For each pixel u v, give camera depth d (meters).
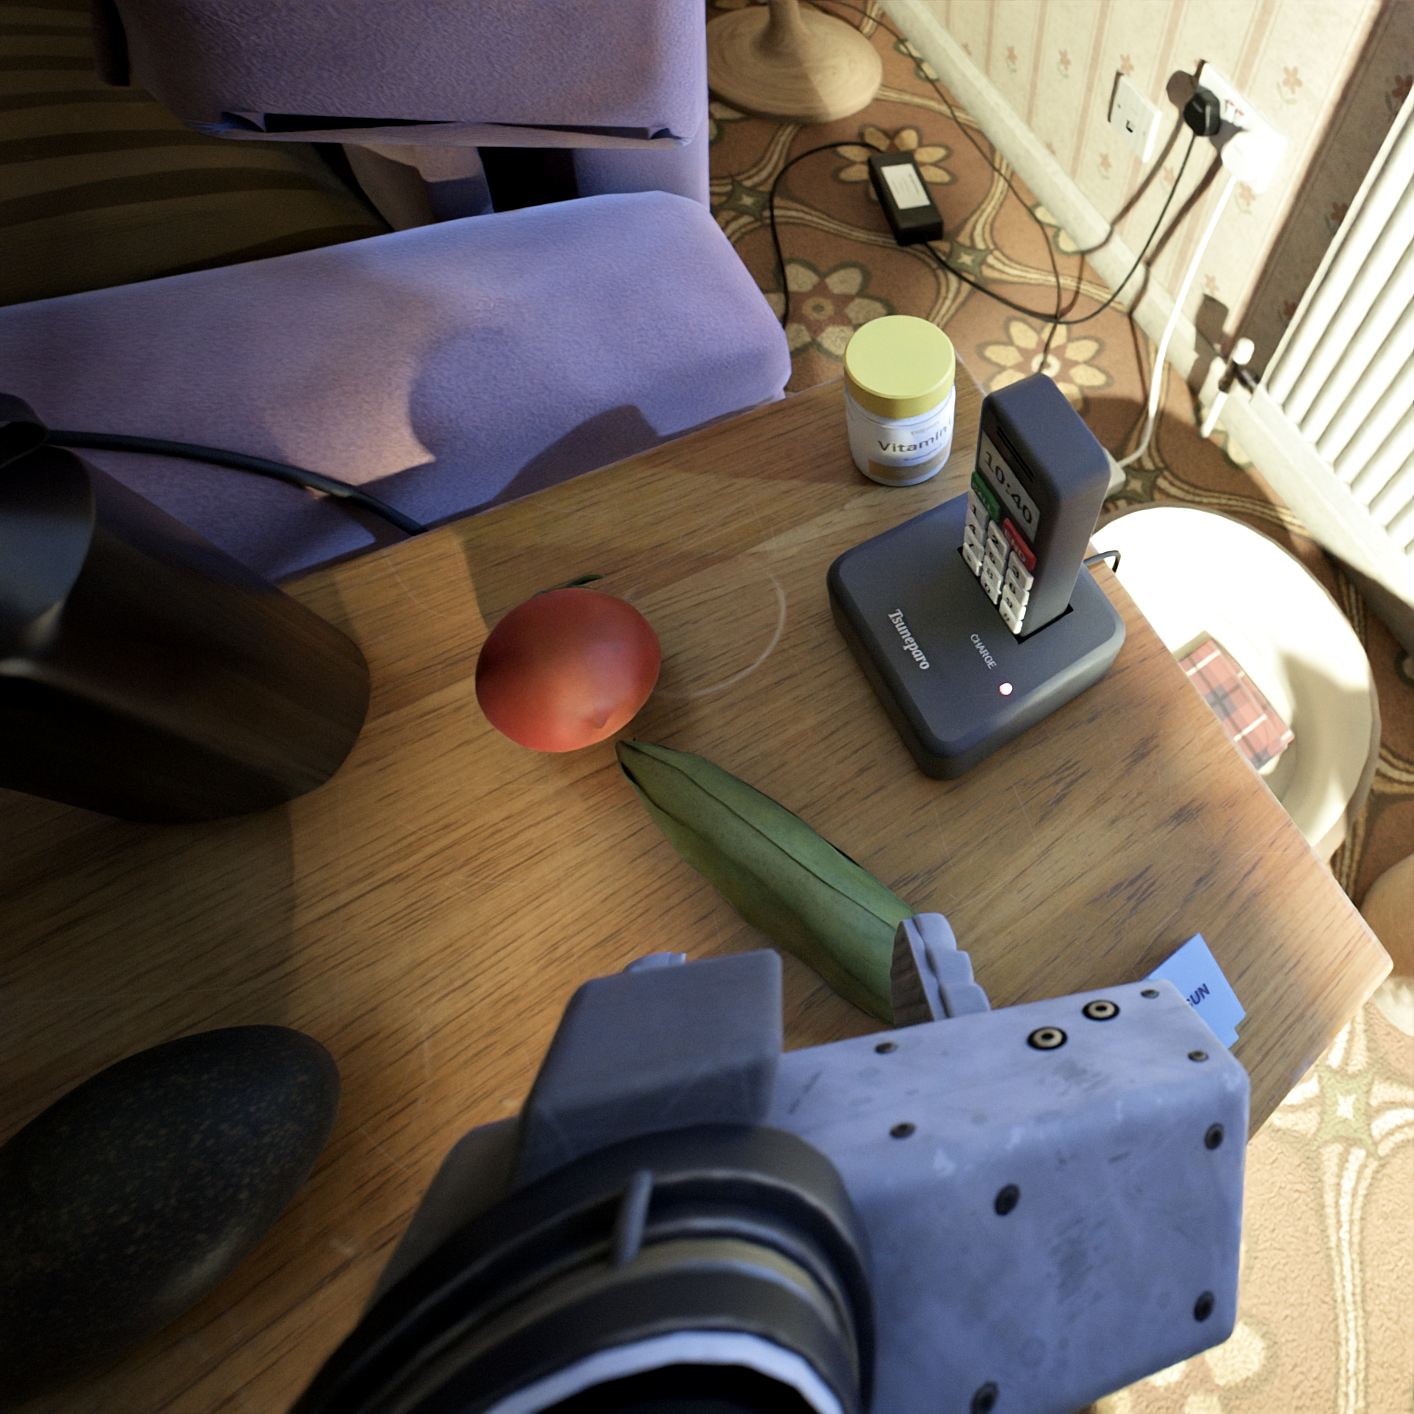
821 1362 0.115
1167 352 1.379
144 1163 0.247
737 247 1.272
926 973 0.227
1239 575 1.102
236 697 0.297
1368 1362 0.799
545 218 0.499
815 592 0.436
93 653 0.251
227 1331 0.275
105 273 0.508
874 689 0.417
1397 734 1.140
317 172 0.567
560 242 0.489
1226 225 1.172
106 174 0.504
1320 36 0.931
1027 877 0.393
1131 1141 0.162
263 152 0.548
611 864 0.355
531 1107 0.128
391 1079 0.309
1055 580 0.375
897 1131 0.153
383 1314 0.116
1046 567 0.354
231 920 0.321
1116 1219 0.160
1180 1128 0.167
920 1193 0.146
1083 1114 0.161
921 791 0.400
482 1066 0.316
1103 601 0.431
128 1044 0.300
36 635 0.238
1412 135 0.818
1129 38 1.172
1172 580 1.140
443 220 0.522
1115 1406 0.741
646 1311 0.109
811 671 0.415
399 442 0.422
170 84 0.360
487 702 0.331
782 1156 0.135
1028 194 1.503
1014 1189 0.152
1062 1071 0.172
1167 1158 0.165
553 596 0.354
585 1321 0.107
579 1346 0.105
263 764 0.317
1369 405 1.017
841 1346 0.121
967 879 0.386
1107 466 0.321
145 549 0.265
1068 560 0.365
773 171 1.371
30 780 0.278
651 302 0.490
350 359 0.420
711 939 0.350
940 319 1.303
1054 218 1.485
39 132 0.498
